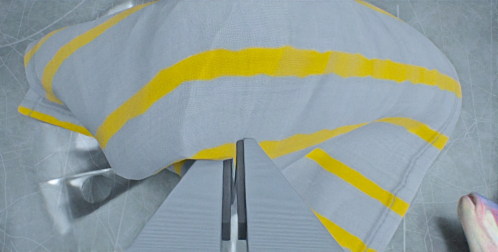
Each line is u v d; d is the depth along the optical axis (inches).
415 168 8.21
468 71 10.92
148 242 3.28
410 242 9.49
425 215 9.70
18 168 9.35
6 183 9.23
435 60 7.49
